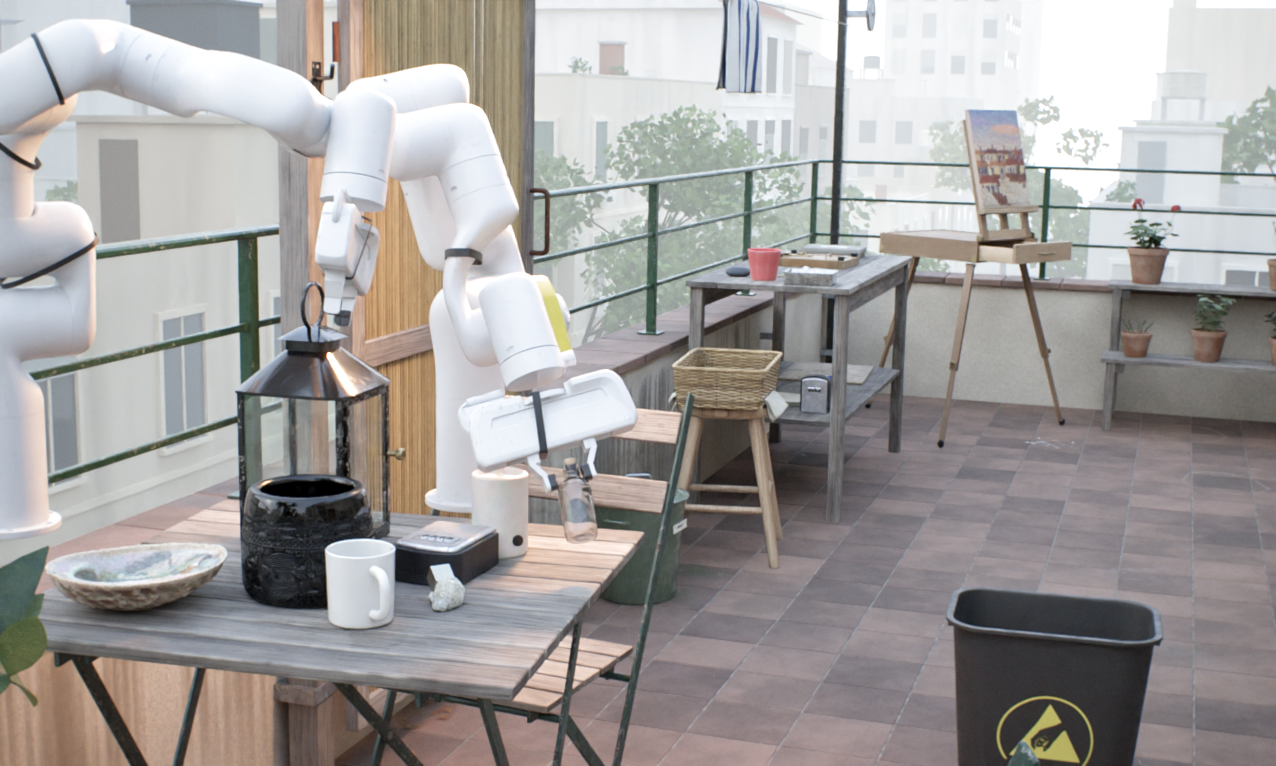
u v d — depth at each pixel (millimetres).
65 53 1840
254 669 1614
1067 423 6721
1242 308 6787
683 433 2502
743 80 4960
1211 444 6335
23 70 1854
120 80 1902
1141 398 6982
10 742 2255
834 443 5020
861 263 5722
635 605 4193
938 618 4117
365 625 1711
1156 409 6968
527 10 3528
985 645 2856
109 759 2479
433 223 2178
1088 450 6190
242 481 1987
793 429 6515
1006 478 5699
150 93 1900
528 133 3579
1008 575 4506
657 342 5055
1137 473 5804
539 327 1949
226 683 2786
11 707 2253
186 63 1884
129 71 1894
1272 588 4407
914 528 5001
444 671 1592
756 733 3344
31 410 2044
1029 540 4878
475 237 2037
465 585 1877
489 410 1927
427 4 3082
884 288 5607
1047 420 6781
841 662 3781
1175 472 5830
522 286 1961
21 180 1987
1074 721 2841
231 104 1828
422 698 1593
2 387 2015
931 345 7252
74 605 1777
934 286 7207
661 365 5044
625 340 5087
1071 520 5123
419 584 1878
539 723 3381
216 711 2761
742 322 5951
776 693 3575
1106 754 2838
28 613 1188
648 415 2524
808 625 4049
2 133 1894
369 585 1704
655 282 5210
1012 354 7138
